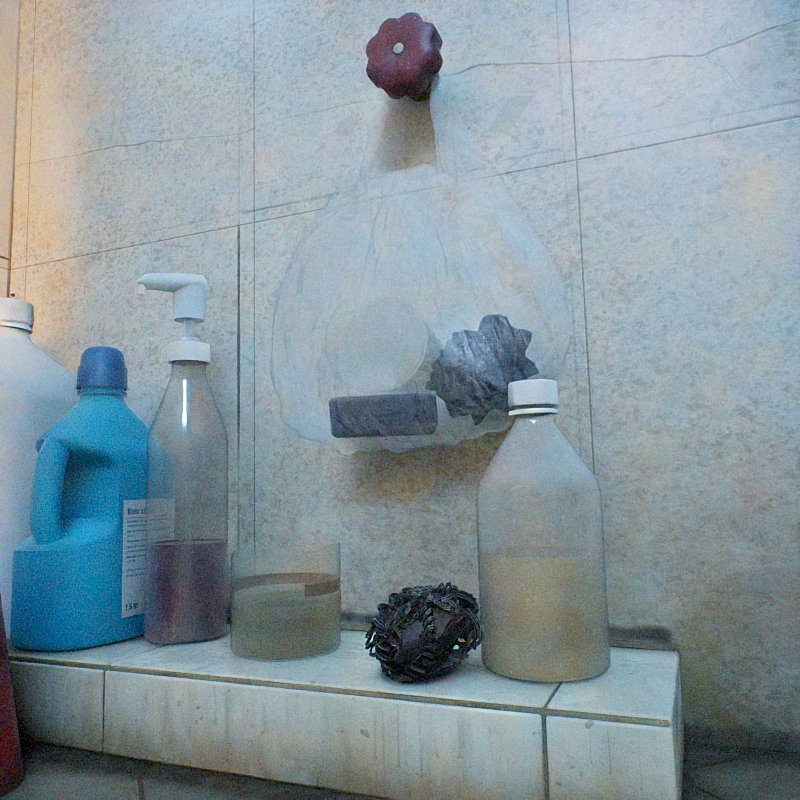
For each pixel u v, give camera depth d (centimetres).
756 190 50.6
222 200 69.2
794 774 43.1
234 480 65.5
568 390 54.4
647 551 51.1
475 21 60.5
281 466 63.7
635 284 53.2
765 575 48.1
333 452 61.8
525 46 58.5
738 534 49.0
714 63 52.6
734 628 48.5
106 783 44.3
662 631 50.1
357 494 60.5
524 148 57.7
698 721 48.8
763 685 47.5
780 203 49.9
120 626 56.4
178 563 55.4
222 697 45.5
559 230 55.9
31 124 80.9
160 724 47.2
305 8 67.5
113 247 74.1
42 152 79.7
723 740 48.1
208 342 68.2
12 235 80.3
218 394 67.1
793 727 46.6
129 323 72.3
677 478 50.8
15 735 44.9
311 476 62.4
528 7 58.7
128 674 48.6
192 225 70.3
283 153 66.9
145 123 74.1
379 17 64.2
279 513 63.3
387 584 58.6
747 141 51.2
